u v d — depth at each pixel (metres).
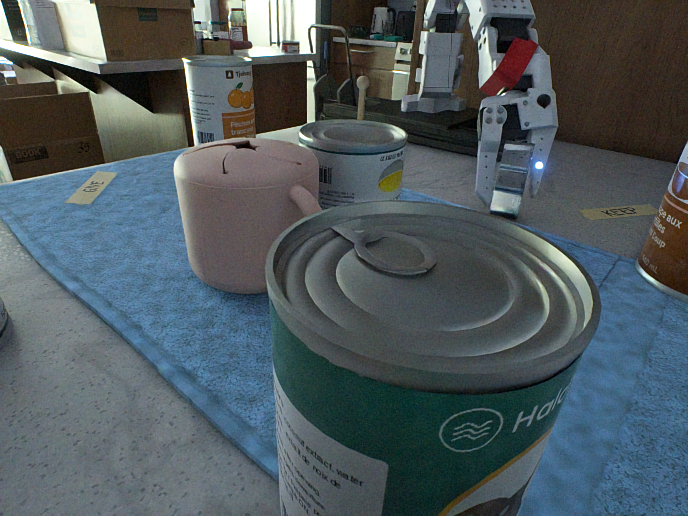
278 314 0.091
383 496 0.090
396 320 0.089
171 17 1.506
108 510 0.165
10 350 0.238
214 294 0.284
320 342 0.078
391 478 0.087
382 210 0.135
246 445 0.187
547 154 0.404
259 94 1.866
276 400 0.111
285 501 0.123
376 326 0.087
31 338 0.247
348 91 2.696
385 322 0.088
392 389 0.076
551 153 0.631
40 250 0.325
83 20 1.444
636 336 0.262
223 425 0.195
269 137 0.653
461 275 0.105
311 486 0.102
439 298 0.096
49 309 0.271
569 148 0.660
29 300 0.278
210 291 0.287
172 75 1.613
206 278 0.276
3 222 0.374
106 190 0.434
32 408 0.205
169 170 0.494
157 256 0.324
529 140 0.413
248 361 0.231
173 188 0.446
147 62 1.461
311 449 0.097
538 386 0.077
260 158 0.255
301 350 0.086
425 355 0.081
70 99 1.585
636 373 0.234
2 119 1.461
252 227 0.251
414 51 0.828
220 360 0.231
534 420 0.084
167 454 0.187
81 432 0.195
